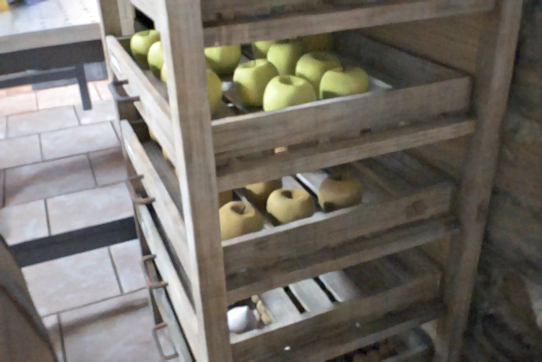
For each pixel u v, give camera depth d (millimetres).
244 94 776
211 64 933
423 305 919
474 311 960
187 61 536
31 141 2442
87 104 2756
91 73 3172
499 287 888
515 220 802
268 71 768
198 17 522
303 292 944
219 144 633
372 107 701
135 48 968
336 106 677
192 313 830
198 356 799
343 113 686
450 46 795
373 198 887
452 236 863
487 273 906
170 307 1099
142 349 1297
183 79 542
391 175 957
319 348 840
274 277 728
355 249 778
